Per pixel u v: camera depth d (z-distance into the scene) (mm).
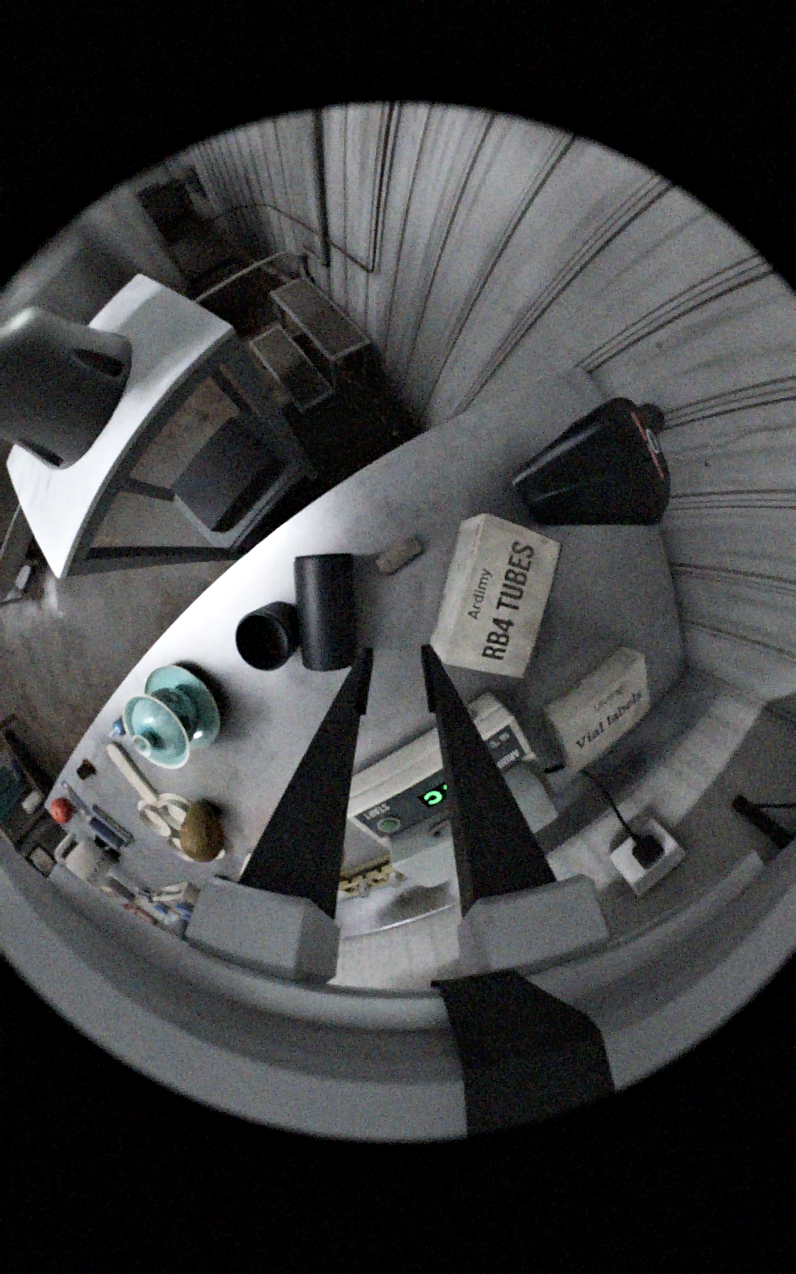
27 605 919
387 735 343
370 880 372
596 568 326
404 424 1013
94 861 307
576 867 292
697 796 237
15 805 728
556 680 356
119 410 215
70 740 1160
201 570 1088
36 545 862
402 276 363
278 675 310
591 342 229
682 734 324
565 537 312
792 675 157
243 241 513
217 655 296
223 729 318
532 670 347
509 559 243
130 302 151
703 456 199
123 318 160
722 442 160
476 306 326
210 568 1092
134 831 349
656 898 169
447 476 282
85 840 334
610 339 201
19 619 918
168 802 320
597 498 191
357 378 979
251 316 812
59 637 1017
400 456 273
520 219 115
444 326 431
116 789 323
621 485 161
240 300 766
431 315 426
